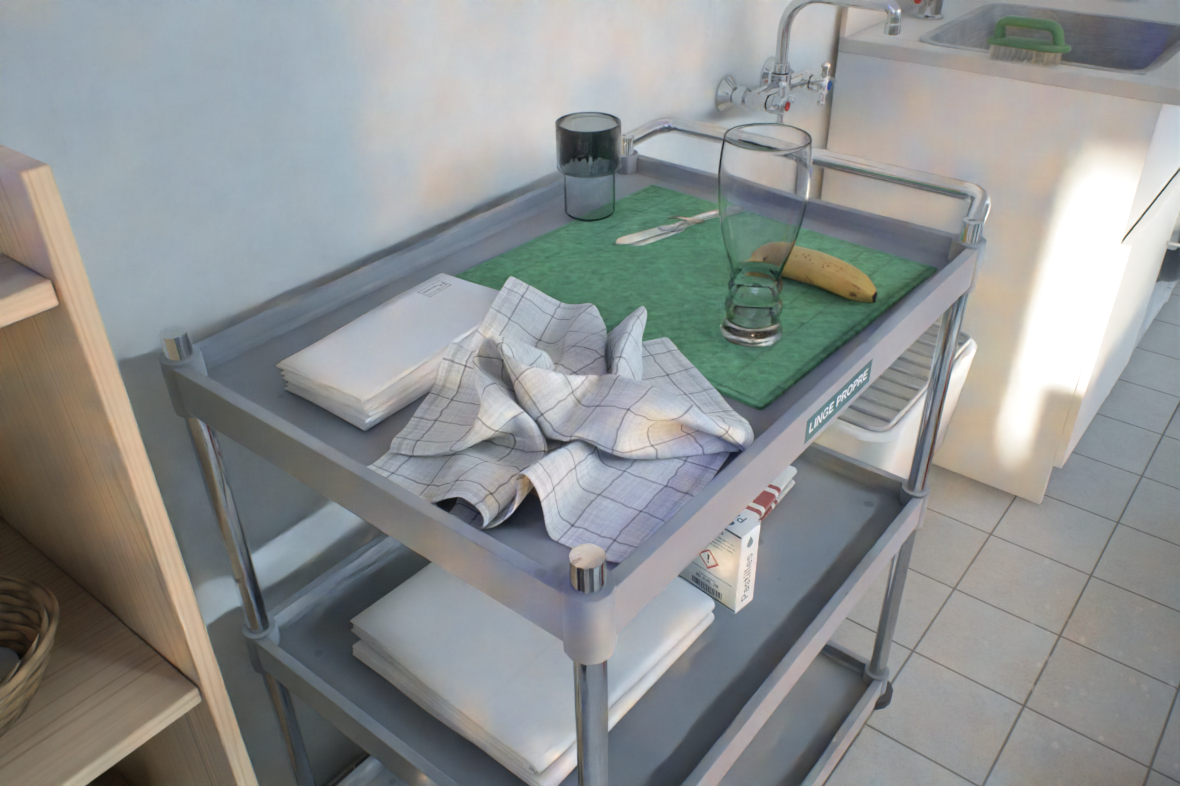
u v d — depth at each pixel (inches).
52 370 22.68
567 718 38.07
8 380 25.35
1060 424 78.30
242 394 35.04
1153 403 95.37
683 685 41.46
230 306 40.42
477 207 50.25
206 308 39.55
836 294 40.19
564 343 36.46
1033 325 76.06
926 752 62.25
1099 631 70.67
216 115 37.08
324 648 43.42
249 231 39.94
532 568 26.08
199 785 32.43
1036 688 66.42
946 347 45.71
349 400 32.69
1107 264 70.55
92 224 34.71
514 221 47.82
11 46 30.77
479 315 37.02
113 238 35.49
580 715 27.75
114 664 27.60
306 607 45.37
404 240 46.96
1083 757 61.81
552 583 25.60
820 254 40.51
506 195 51.72
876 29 77.54
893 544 48.62
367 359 34.38
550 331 38.12
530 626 42.11
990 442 83.01
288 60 38.73
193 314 39.16
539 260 43.79
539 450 30.80
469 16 45.47
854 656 59.77
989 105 70.80
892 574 54.00
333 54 40.29
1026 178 71.44
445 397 34.42
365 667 42.48
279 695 45.17
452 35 45.04
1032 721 64.16
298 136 40.28
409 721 40.06
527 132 51.37
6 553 31.55
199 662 26.37
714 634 43.86
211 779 30.95
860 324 38.52
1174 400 95.77
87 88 33.02
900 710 65.01
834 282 39.68
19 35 30.85
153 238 36.72
